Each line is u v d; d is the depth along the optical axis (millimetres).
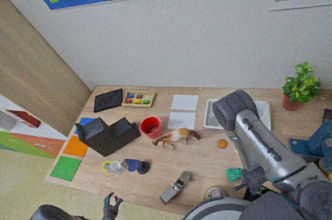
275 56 841
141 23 854
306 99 718
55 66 1161
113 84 1327
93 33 969
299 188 324
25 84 1000
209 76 1043
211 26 789
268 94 991
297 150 792
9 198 2076
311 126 848
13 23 929
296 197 319
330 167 605
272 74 931
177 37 874
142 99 1183
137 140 1029
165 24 830
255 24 740
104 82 1332
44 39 1084
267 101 970
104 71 1223
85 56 1139
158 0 747
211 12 739
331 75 859
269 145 371
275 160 351
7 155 2446
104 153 989
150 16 814
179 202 805
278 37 764
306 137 827
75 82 1316
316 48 767
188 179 819
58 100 1196
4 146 2187
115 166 928
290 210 300
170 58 995
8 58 917
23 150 2113
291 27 719
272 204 319
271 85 995
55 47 1131
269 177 363
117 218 1687
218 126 955
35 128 1488
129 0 774
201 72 1031
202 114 1021
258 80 986
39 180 2112
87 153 1062
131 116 1134
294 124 871
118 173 939
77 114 1350
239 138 483
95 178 964
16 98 963
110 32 938
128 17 843
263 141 373
